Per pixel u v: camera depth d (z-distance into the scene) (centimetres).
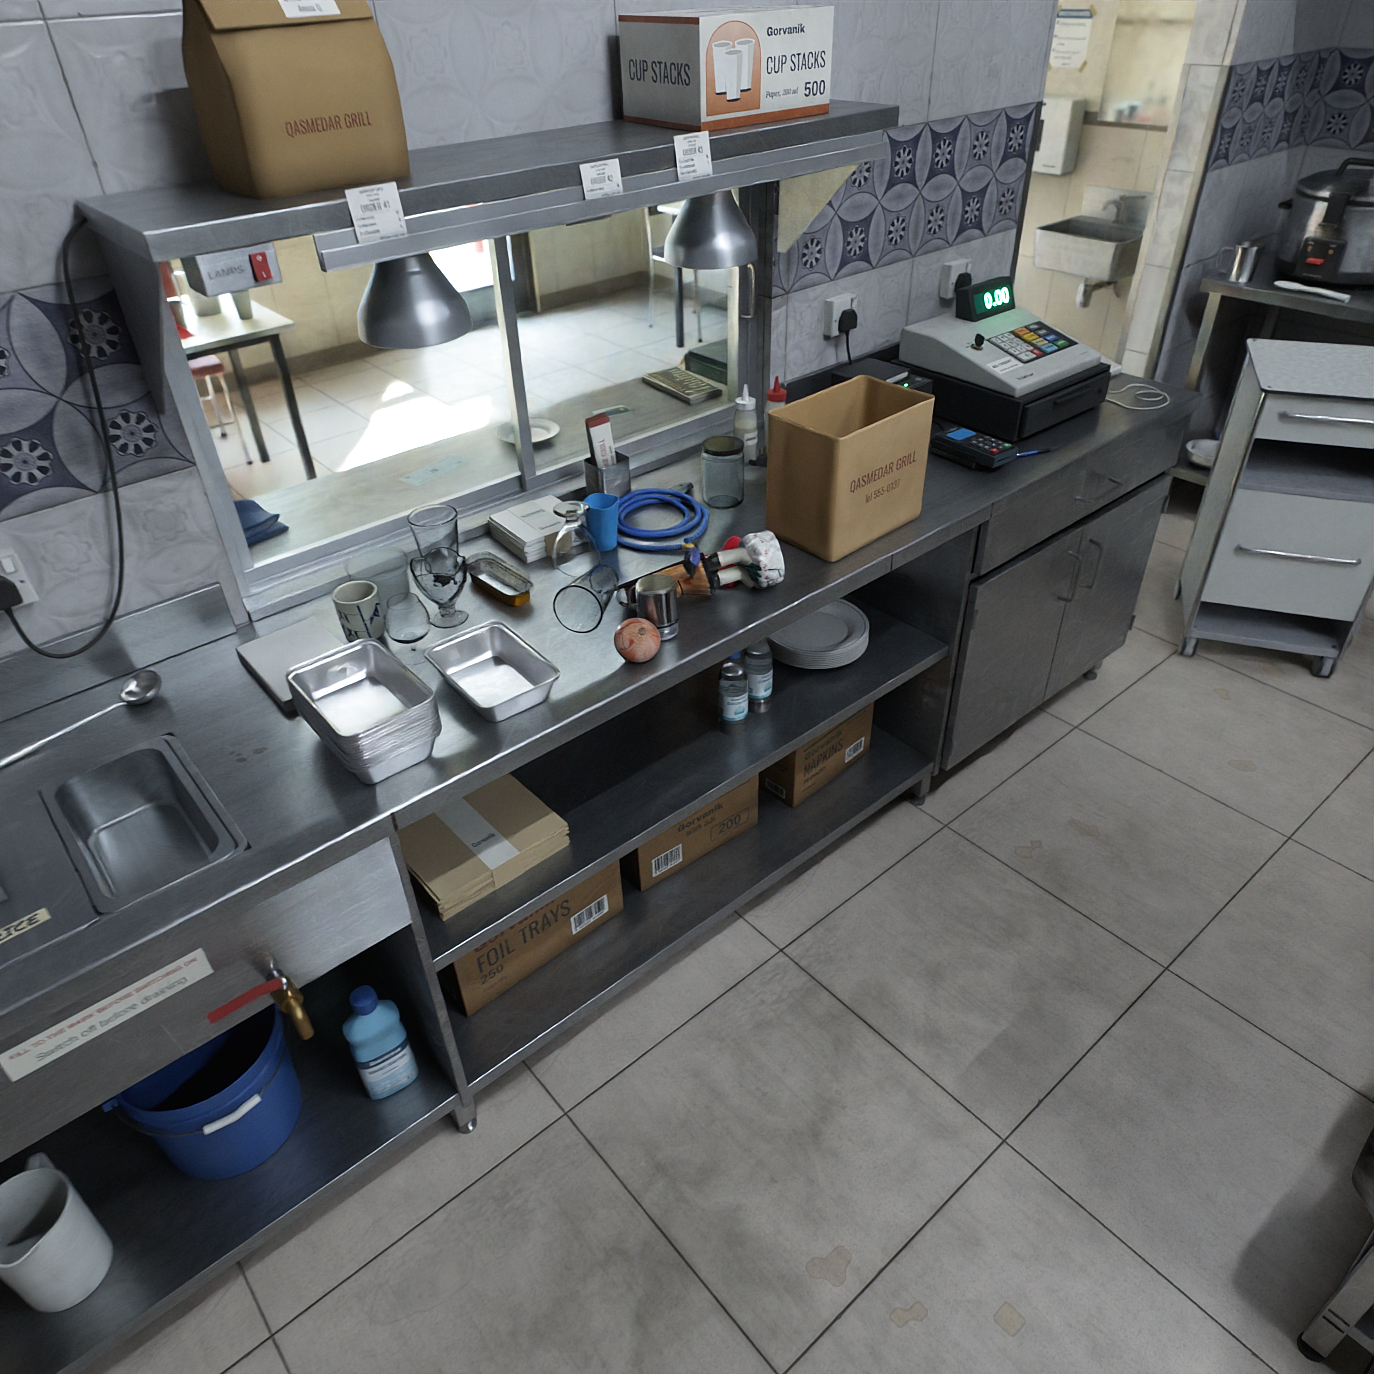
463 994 191.5
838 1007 214.7
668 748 205.5
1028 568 233.1
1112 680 305.4
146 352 143.1
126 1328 153.6
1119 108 404.5
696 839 223.8
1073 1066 201.8
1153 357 362.3
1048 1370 159.2
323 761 146.8
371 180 137.9
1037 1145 188.9
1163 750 278.6
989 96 243.9
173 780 150.5
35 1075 120.9
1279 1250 172.5
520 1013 196.2
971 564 219.2
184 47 126.9
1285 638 300.5
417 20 153.2
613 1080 202.5
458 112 163.3
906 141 232.3
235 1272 175.1
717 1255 174.8
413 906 153.0
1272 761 273.5
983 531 213.8
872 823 259.2
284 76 124.8
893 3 211.9
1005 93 247.2
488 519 200.1
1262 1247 173.0
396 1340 165.6
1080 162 425.6
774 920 234.4
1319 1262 170.8
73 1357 149.9
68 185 134.2
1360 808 258.0
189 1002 131.1
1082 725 288.5
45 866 130.5
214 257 122.5
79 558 155.7
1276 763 272.8
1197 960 221.6
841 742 243.2
